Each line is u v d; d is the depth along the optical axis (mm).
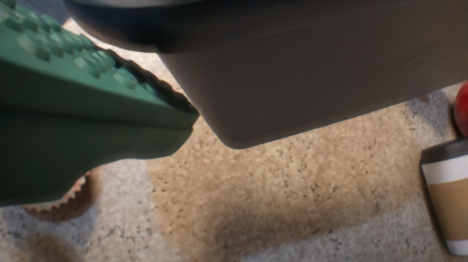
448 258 304
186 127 62
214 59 90
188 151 272
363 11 70
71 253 204
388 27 107
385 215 305
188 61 89
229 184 271
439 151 306
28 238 197
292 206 280
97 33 63
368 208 303
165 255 228
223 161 278
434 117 381
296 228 272
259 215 267
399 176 330
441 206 297
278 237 264
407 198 321
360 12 70
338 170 311
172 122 54
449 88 411
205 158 274
